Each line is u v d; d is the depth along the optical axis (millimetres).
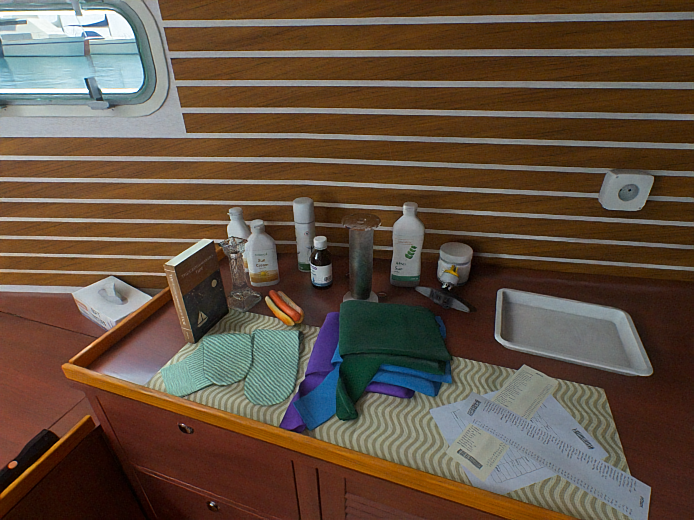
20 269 1156
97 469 789
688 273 926
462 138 859
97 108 872
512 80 784
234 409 615
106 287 1036
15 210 1055
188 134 928
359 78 829
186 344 749
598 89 768
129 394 629
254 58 833
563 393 638
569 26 725
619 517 471
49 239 1101
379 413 606
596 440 562
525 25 735
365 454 516
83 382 662
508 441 560
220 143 931
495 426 581
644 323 796
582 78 763
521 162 861
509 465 529
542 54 757
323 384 641
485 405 616
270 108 887
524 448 551
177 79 863
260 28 804
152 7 799
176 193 1003
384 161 914
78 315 1092
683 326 786
